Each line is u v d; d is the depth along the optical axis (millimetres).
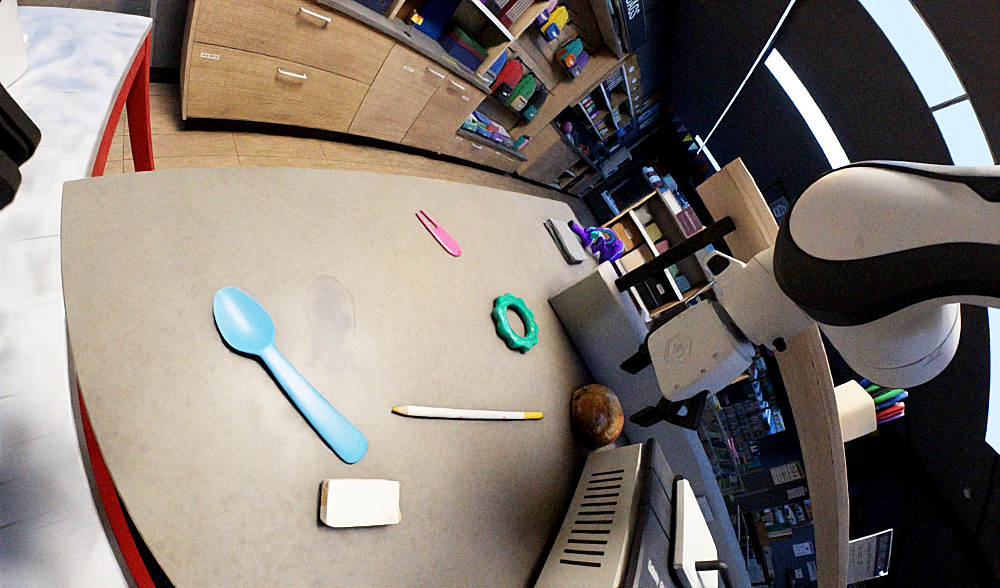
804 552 3204
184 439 101
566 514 268
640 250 2023
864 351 95
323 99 1122
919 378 76
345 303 219
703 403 247
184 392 110
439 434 228
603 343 465
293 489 133
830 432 242
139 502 70
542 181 4142
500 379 316
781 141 1980
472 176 2663
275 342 164
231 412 127
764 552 2459
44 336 65
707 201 414
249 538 102
